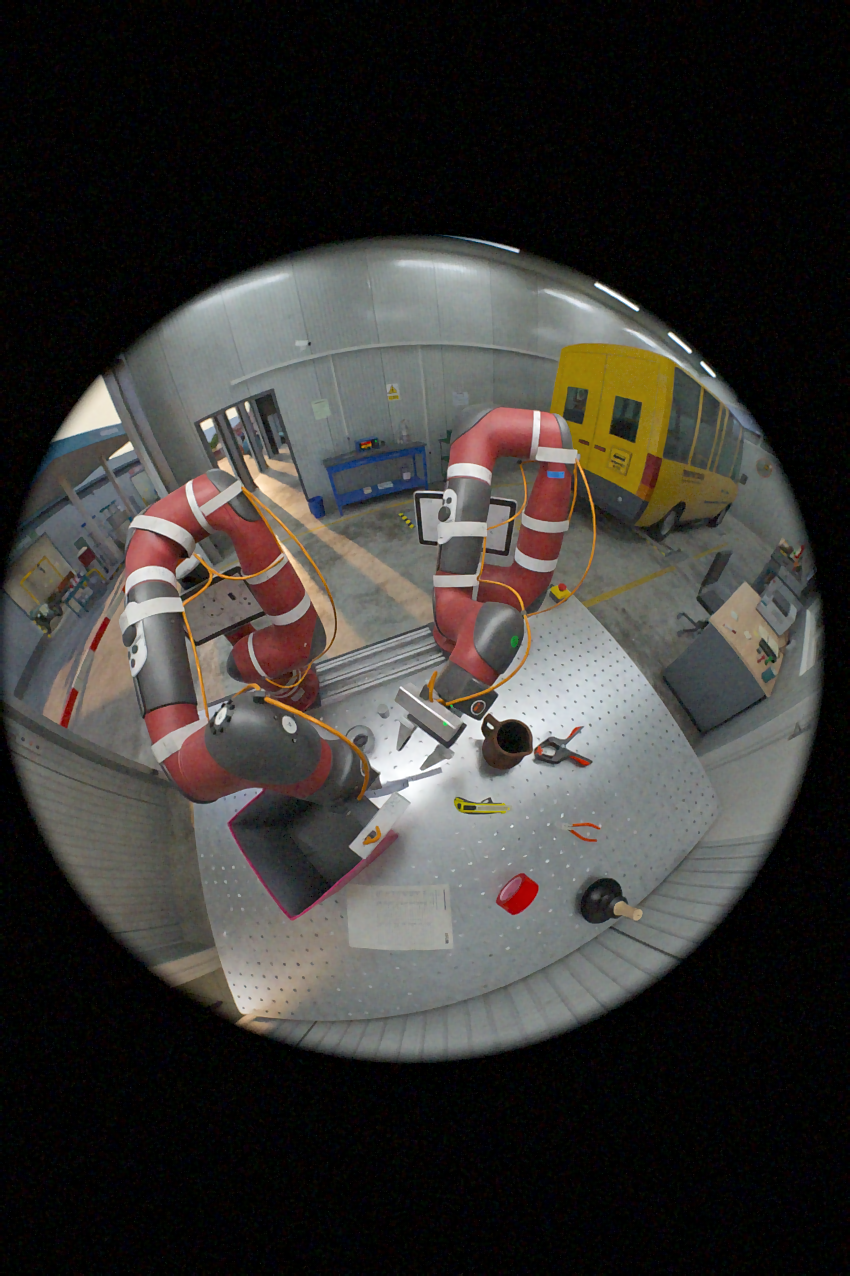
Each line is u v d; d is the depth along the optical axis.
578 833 0.566
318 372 2.323
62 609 5.949
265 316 1.372
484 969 0.366
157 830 1.181
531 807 0.643
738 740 0.724
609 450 2.105
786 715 0.425
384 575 2.708
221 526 0.329
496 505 0.537
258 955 0.388
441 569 0.473
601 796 0.615
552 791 0.659
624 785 0.615
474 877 0.555
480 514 0.429
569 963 0.321
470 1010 0.273
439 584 0.483
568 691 0.850
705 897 0.215
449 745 0.383
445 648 0.960
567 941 0.371
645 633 1.915
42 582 5.724
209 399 1.982
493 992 0.324
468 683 0.351
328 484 3.790
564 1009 0.170
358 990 0.341
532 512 0.467
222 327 1.245
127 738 1.788
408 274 1.308
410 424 3.392
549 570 0.539
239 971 0.334
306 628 0.567
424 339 2.259
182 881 1.040
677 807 0.513
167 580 0.280
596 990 0.181
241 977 0.319
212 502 0.293
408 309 1.809
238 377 1.936
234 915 0.467
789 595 0.844
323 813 0.685
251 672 0.577
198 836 0.628
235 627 0.591
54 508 3.959
